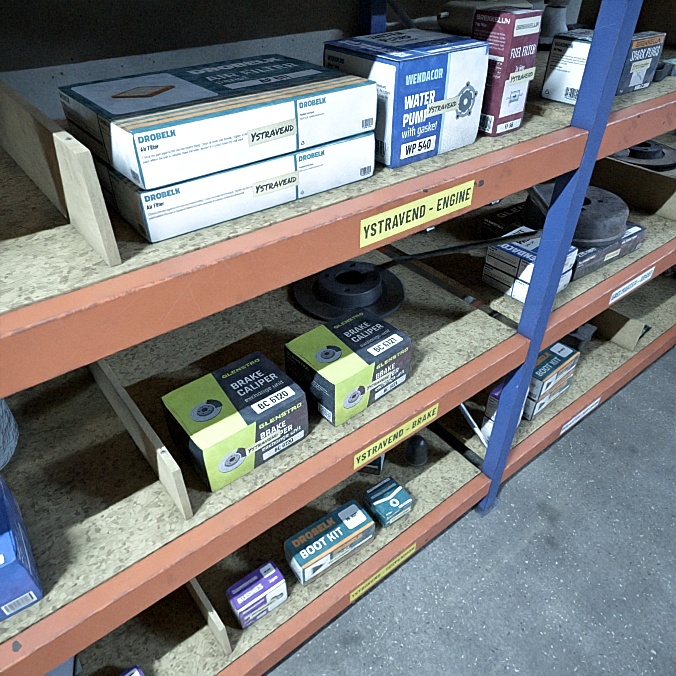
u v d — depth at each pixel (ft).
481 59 2.382
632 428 5.674
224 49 3.356
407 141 2.335
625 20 2.513
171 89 1.998
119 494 2.682
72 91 1.973
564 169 2.841
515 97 2.646
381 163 2.394
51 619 2.215
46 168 1.907
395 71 2.128
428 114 2.327
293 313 3.891
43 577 2.347
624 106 3.140
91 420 3.070
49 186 1.997
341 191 2.179
